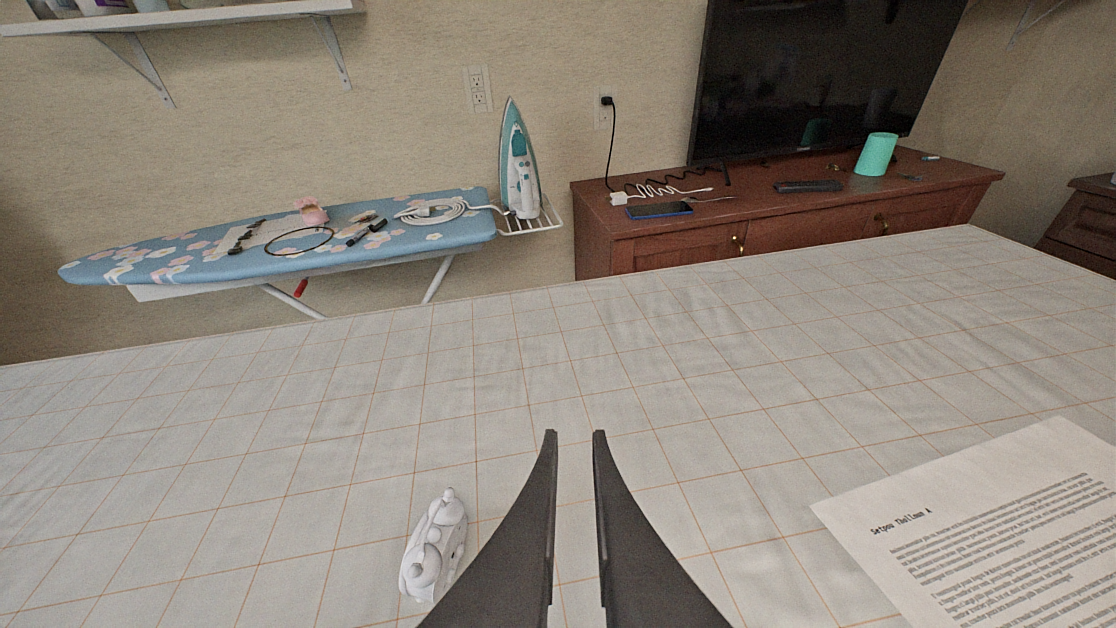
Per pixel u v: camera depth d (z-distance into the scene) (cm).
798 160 127.7
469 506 34.8
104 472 40.5
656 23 107.4
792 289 57.5
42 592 31.6
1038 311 49.8
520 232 97.2
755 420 39.8
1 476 41.0
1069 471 33.4
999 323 48.6
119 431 44.8
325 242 92.5
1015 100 138.6
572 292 61.0
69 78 91.5
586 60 109.2
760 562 29.7
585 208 117.4
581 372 47.0
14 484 40.1
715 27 96.4
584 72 110.8
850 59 106.9
